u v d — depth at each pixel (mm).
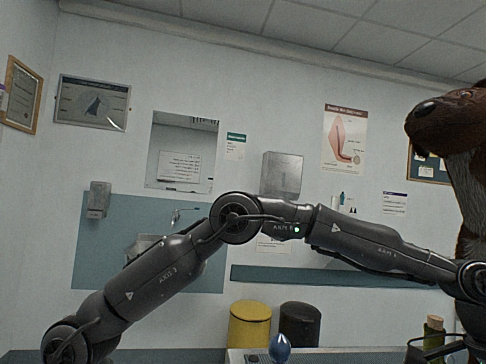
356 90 2132
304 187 2014
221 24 1898
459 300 319
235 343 1601
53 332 346
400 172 2188
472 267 296
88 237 1706
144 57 1814
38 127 1637
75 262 1686
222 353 1844
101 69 1757
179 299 1805
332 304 2027
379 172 2148
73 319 356
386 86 2189
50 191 1672
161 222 1798
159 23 1792
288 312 1709
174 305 1797
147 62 1817
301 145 2021
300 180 1869
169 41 1851
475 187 376
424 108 337
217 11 1769
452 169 398
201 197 1858
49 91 1691
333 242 318
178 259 337
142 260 348
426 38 1824
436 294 2217
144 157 1791
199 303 1830
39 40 1556
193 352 1806
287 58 2009
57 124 1693
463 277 295
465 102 332
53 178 1678
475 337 296
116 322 349
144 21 1773
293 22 1800
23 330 1618
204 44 1899
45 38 1609
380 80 2179
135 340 1741
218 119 1901
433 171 2233
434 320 392
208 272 1849
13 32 1348
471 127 329
